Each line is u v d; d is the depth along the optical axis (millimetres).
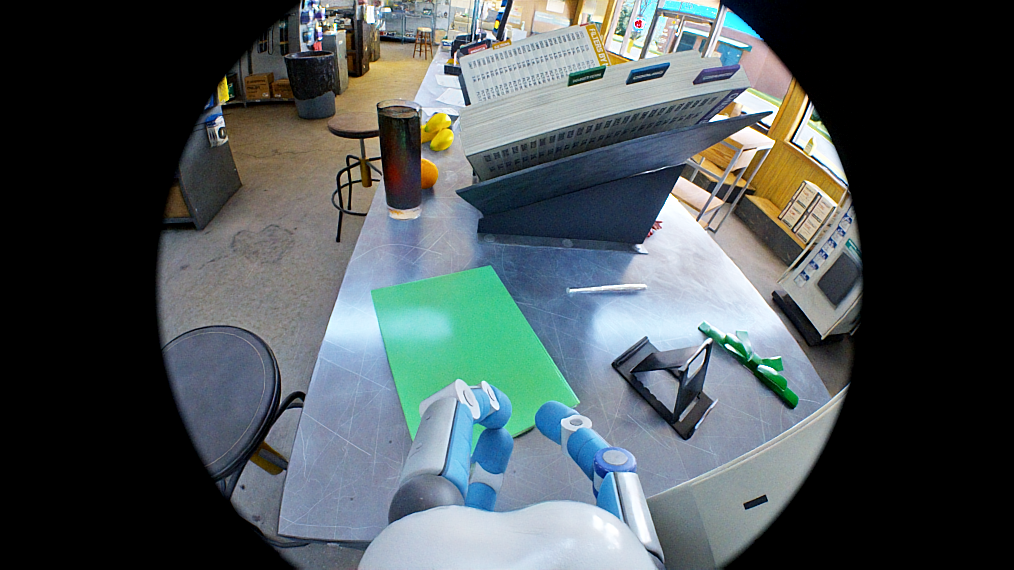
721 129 285
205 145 1661
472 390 134
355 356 326
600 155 284
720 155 1846
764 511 65
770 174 3296
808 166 2796
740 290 541
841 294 1703
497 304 401
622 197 502
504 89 571
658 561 76
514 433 288
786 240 2781
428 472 76
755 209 3137
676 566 95
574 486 271
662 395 356
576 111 266
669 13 4901
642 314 449
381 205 533
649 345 404
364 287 396
